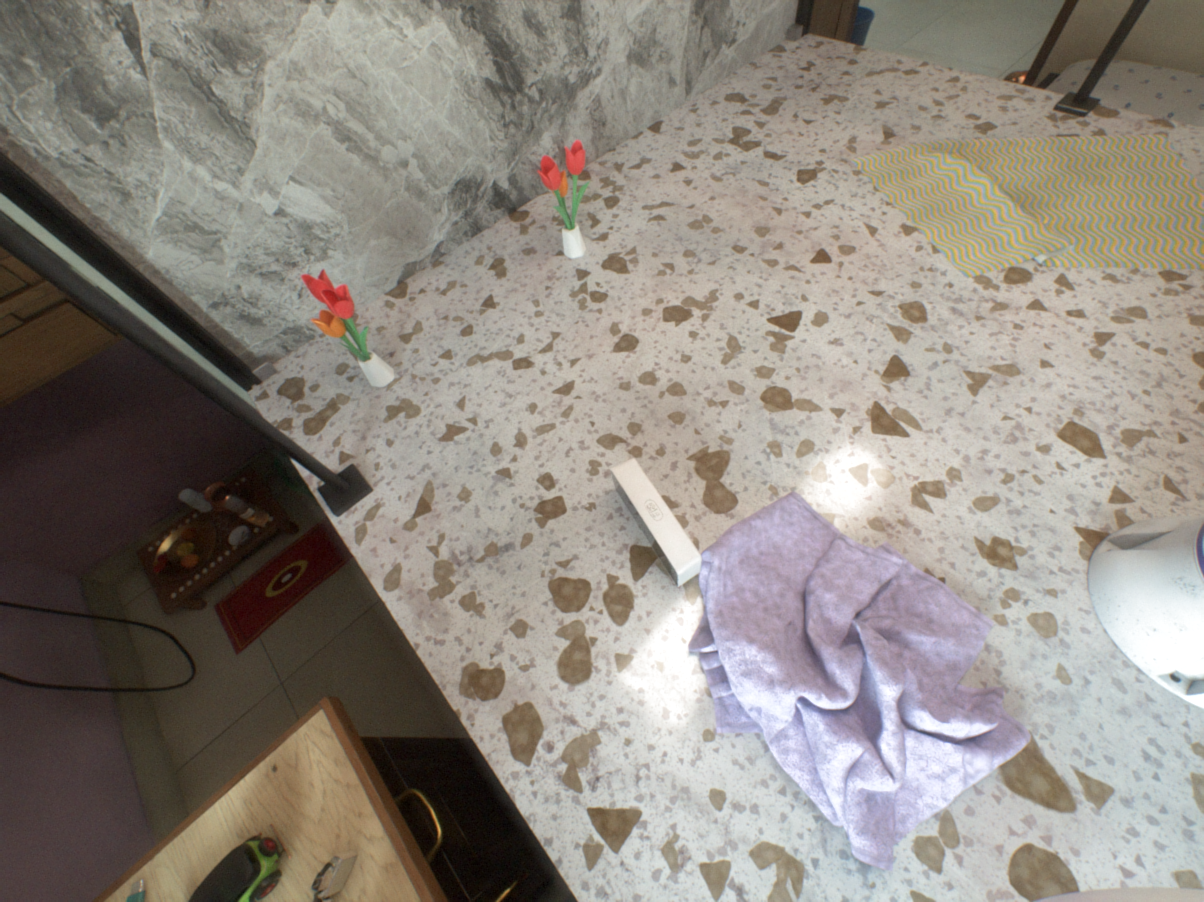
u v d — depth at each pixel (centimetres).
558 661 56.4
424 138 83.2
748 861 45.5
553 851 47.5
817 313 79.2
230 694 138.3
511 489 68.9
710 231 92.9
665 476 67.1
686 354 77.9
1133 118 95.9
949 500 60.9
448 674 57.0
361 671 137.4
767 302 81.7
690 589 58.9
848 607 51.6
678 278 87.2
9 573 132.8
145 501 152.7
